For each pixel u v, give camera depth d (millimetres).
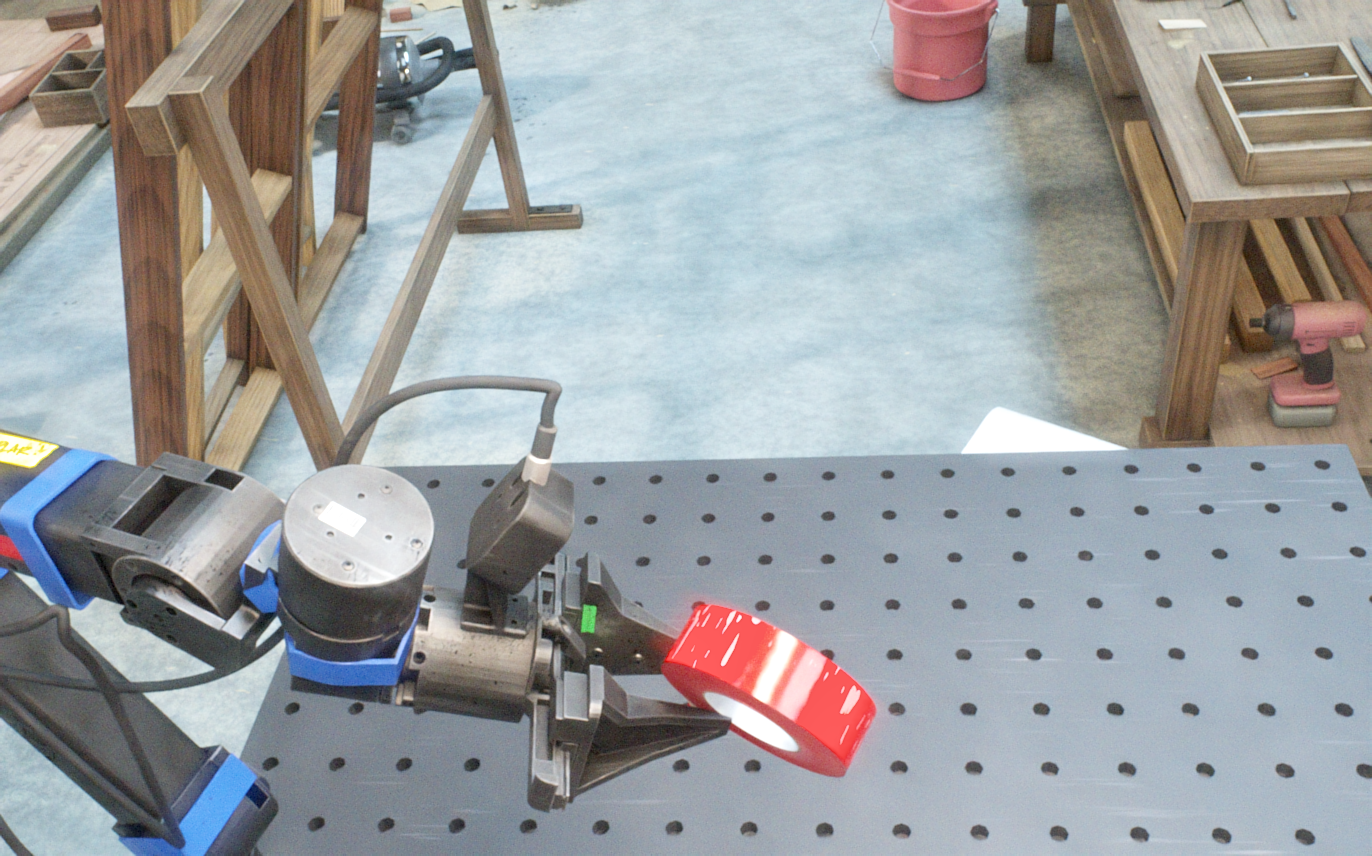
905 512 1130
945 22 3446
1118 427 2535
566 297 3070
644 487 1188
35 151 3789
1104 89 3063
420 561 542
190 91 1665
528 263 3199
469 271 3198
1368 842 856
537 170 3549
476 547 575
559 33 4220
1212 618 1009
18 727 764
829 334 2857
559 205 3298
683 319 2955
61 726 753
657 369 2825
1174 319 2059
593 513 1168
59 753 730
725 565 1104
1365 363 2235
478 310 3066
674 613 1068
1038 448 1748
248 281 1849
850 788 926
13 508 605
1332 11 2109
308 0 2380
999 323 2825
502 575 569
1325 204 1727
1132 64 2089
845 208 3243
